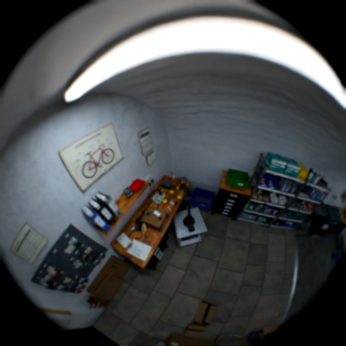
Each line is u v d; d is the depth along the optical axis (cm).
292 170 109.8
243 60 25.9
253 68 29.6
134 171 163.8
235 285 118.2
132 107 126.4
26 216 34.4
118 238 140.6
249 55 20.0
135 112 134.1
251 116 108.4
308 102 26.8
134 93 102.0
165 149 238.0
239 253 167.9
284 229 173.7
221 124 153.7
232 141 178.9
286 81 24.9
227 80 55.1
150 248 129.9
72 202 81.3
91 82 29.4
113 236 141.7
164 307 102.5
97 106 84.2
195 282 139.2
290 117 66.5
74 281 64.5
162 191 190.8
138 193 142.5
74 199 83.4
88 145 86.2
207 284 132.7
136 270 161.1
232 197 190.4
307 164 113.7
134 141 148.4
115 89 82.0
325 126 30.7
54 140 56.7
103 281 107.8
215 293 115.2
